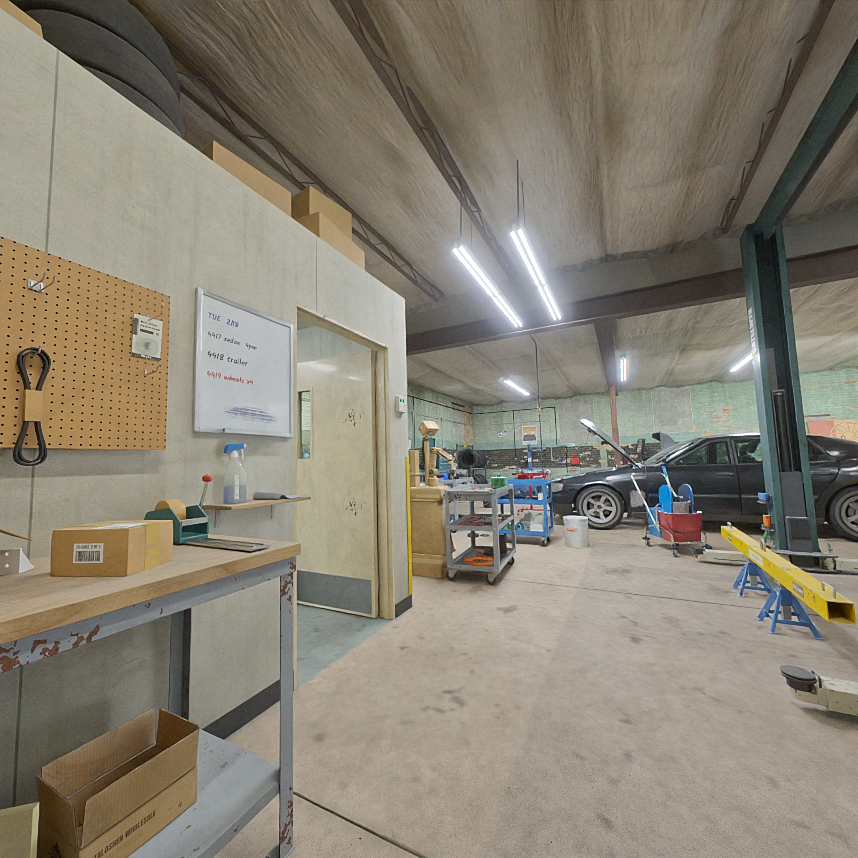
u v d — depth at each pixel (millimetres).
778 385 4216
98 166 1368
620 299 5246
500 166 3549
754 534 5501
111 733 1088
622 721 1683
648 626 2617
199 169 1709
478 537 5831
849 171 3732
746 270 4311
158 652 1438
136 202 1471
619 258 5227
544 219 4403
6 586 851
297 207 2927
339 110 2949
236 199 1871
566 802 1294
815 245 4363
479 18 2326
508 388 10890
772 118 2950
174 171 1609
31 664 1136
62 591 804
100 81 1390
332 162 3485
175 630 1439
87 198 1332
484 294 6155
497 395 12332
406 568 3060
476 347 7219
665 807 1266
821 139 2949
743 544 3180
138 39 1664
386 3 2280
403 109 2779
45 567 1013
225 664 1669
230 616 1704
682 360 8672
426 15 2338
